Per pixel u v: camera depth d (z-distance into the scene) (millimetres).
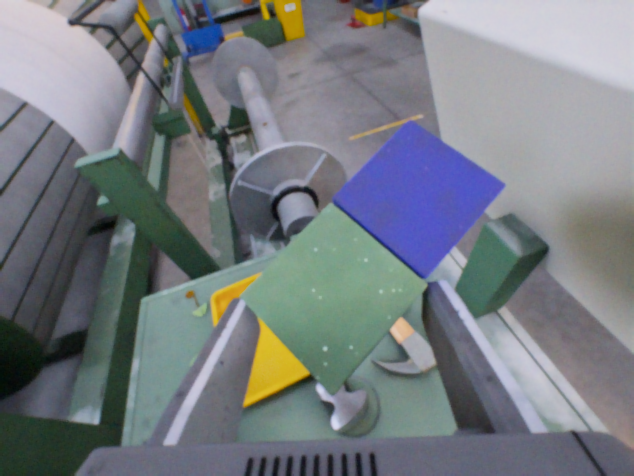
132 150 792
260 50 2018
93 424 934
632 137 161
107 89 1861
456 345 78
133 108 952
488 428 61
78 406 1055
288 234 1018
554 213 270
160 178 1018
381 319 97
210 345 88
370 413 388
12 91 1223
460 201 106
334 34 4424
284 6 4219
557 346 1207
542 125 219
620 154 173
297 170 1054
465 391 72
